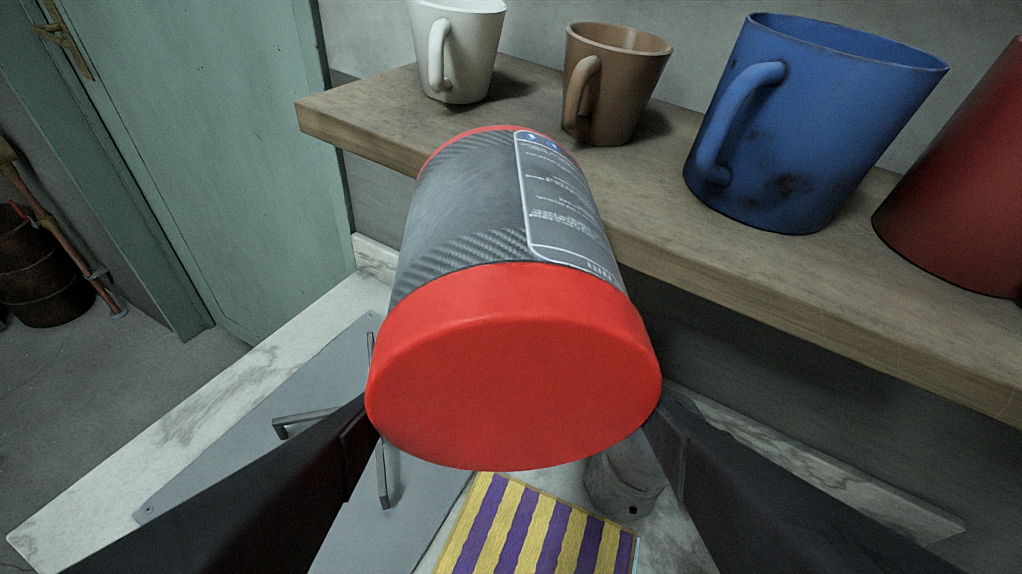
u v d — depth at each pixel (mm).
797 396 443
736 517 74
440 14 235
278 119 748
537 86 324
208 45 722
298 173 814
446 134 244
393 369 91
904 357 169
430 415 106
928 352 164
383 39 427
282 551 70
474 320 83
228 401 494
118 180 1168
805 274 189
